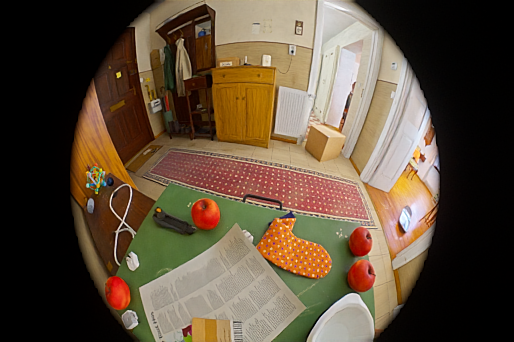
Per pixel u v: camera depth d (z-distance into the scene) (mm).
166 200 299
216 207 248
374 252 627
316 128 1403
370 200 1040
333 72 1984
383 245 644
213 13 726
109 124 831
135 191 425
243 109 1326
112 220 289
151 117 1668
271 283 184
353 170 1436
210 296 160
